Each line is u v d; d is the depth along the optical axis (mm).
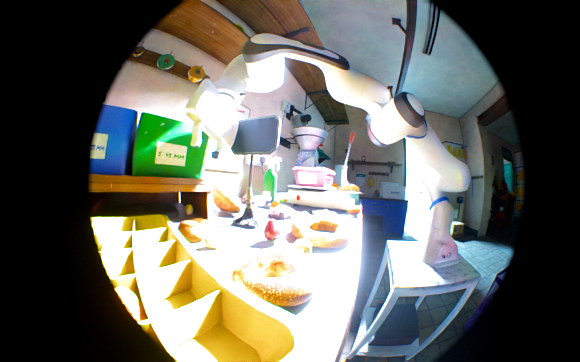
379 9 455
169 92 281
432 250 319
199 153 293
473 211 1427
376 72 1765
